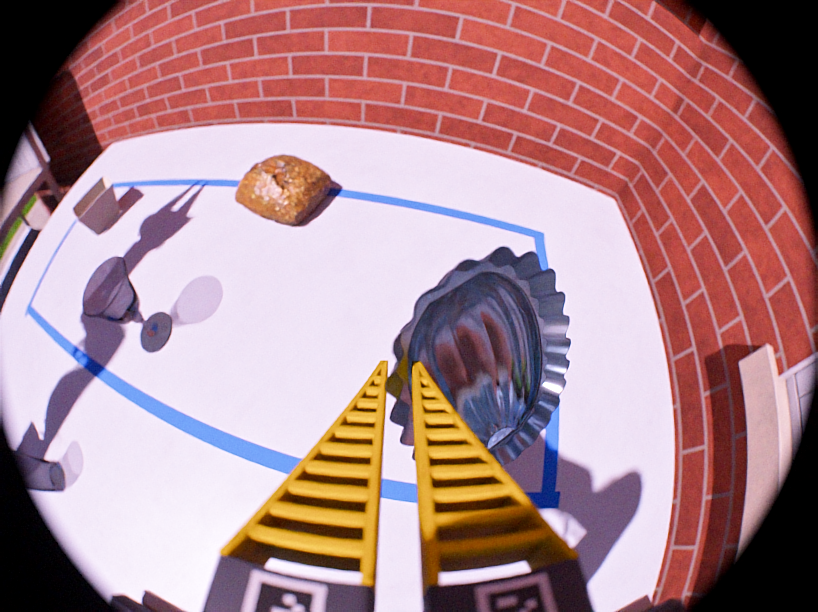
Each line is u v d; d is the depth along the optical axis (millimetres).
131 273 400
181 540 222
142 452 268
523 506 67
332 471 81
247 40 510
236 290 413
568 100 578
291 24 485
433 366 183
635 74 426
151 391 315
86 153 762
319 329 400
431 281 461
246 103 707
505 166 663
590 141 662
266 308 405
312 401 351
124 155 601
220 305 398
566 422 369
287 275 437
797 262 142
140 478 248
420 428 102
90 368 300
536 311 164
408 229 510
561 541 53
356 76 635
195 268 423
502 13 419
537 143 724
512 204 586
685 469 347
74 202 485
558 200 626
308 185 457
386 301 434
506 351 202
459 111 694
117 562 153
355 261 463
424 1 426
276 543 56
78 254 400
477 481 84
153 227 458
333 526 65
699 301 428
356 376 375
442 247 498
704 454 312
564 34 418
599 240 578
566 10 356
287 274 438
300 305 415
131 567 161
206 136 636
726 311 342
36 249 380
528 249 524
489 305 175
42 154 430
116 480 231
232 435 313
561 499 312
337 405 353
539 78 550
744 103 180
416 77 623
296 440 324
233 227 474
